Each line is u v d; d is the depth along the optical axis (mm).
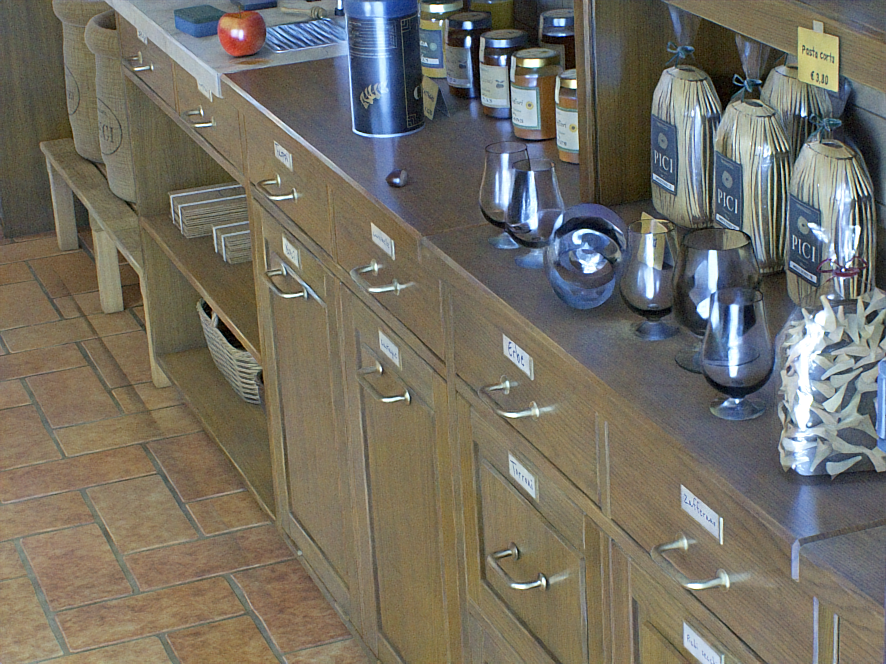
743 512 1869
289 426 3482
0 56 5393
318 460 3346
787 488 1882
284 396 3477
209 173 4342
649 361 2170
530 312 2317
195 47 3536
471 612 2744
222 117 3521
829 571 1742
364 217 2874
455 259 2491
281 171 3233
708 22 2607
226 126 3507
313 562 3483
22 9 5375
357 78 2966
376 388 2976
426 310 2696
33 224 5563
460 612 2791
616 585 2260
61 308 5042
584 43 2558
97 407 4473
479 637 2731
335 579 3368
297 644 3500
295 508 3543
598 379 2136
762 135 2329
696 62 2618
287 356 3412
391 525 3028
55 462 4226
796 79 2470
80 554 3847
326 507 3351
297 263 3232
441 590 2859
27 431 4376
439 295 2637
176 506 4009
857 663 1785
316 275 3154
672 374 2135
